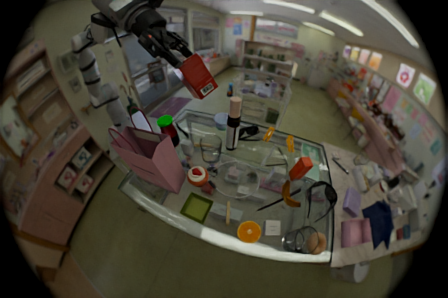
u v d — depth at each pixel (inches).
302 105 109.65
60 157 23.93
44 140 19.75
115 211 41.25
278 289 23.12
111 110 24.92
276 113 68.59
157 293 20.98
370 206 11.67
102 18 4.45
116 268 23.63
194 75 9.56
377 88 55.10
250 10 102.72
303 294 18.78
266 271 29.29
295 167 16.58
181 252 34.54
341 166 18.37
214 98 108.34
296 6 51.55
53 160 20.33
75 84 29.93
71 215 26.72
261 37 83.35
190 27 92.53
